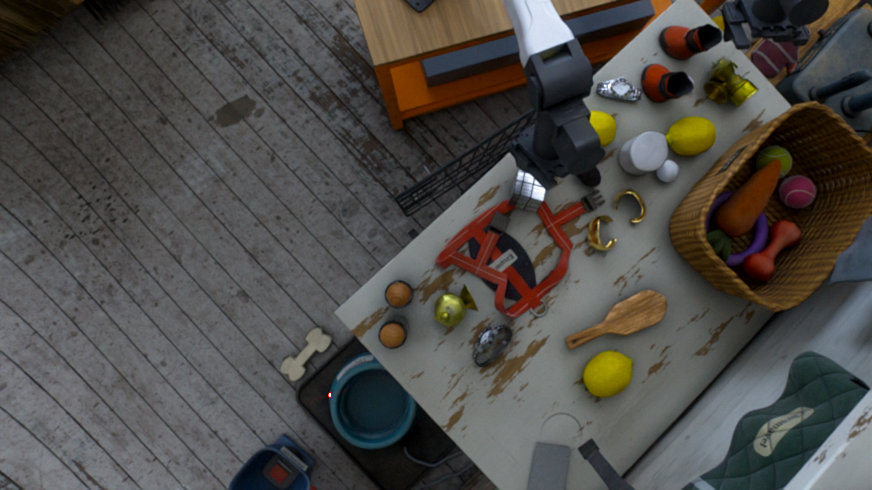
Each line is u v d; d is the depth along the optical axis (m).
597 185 1.060
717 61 1.105
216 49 1.667
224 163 1.639
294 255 1.635
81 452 1.526
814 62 1.301
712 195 0.926
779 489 0.568
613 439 1.041
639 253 1.080
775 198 1.112
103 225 1.587
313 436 1.593
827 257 0.962
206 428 1.565
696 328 1.077
